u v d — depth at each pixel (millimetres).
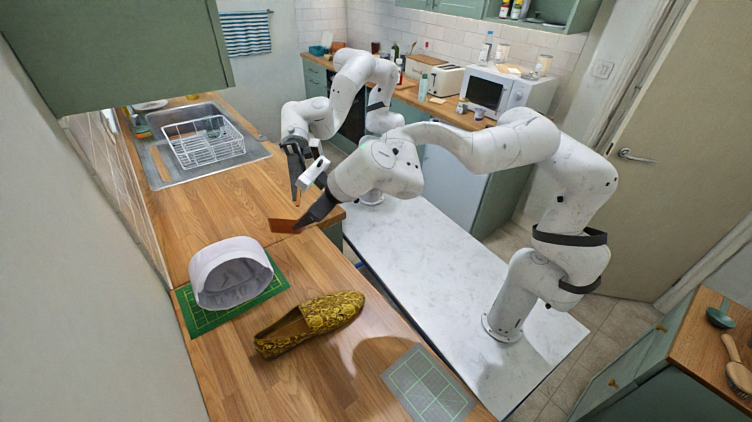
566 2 1709
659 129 1315
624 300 1975
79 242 381
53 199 362
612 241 1720
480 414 642
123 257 556
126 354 364
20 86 424
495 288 1051
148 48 557
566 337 917
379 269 1095
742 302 1549
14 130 340
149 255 769
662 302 1892
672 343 871
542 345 895
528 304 796
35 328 221
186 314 791
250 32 2709
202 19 585
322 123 871
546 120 543
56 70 496
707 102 1217
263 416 622
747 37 1070
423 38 2585
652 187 1481
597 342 1738
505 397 780
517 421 1414
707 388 782
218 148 1501
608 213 1616
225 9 2561
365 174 519
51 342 232
